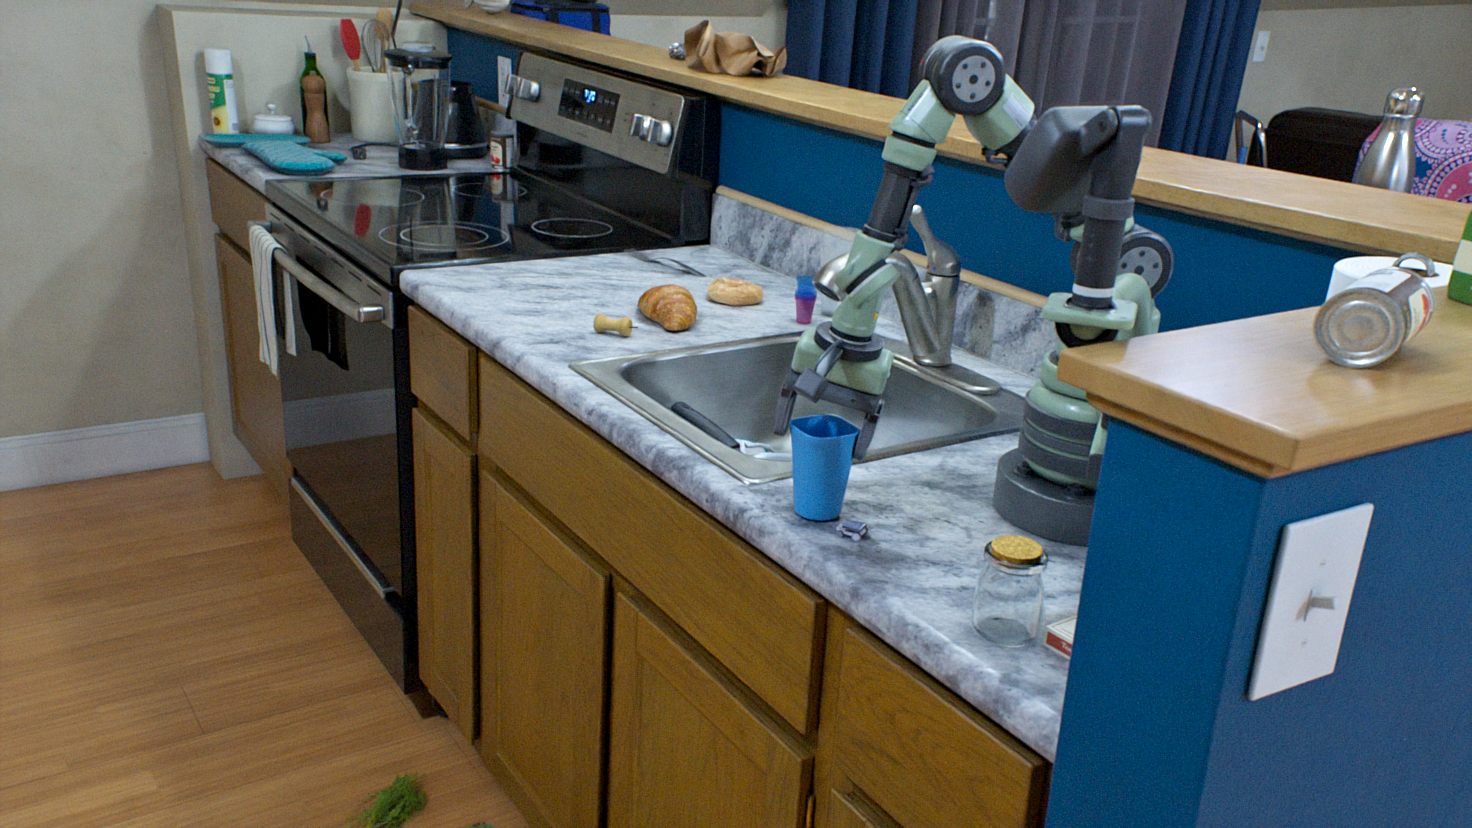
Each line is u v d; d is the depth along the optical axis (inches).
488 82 132.45
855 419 78.21
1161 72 212.93
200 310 138.21
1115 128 36.49
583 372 70.05
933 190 79.38
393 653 100.24
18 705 102.79
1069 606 48.71
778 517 54.46
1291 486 34.15
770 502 55.88
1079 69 189.72
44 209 131.17
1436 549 39.00
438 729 101.47
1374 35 231.17
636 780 68.87
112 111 131.41
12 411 135.63
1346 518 35.58
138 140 133.35
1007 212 74.52
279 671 108.13
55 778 94.84
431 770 96.75
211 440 144.32
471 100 126.55
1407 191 72.42
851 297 50.52
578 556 70.74
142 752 97.75
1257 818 38.80
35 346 134.70
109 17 128.85
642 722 67.44
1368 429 32.99
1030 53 185.35
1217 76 203.39
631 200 104.28
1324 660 37.44
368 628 105.08
